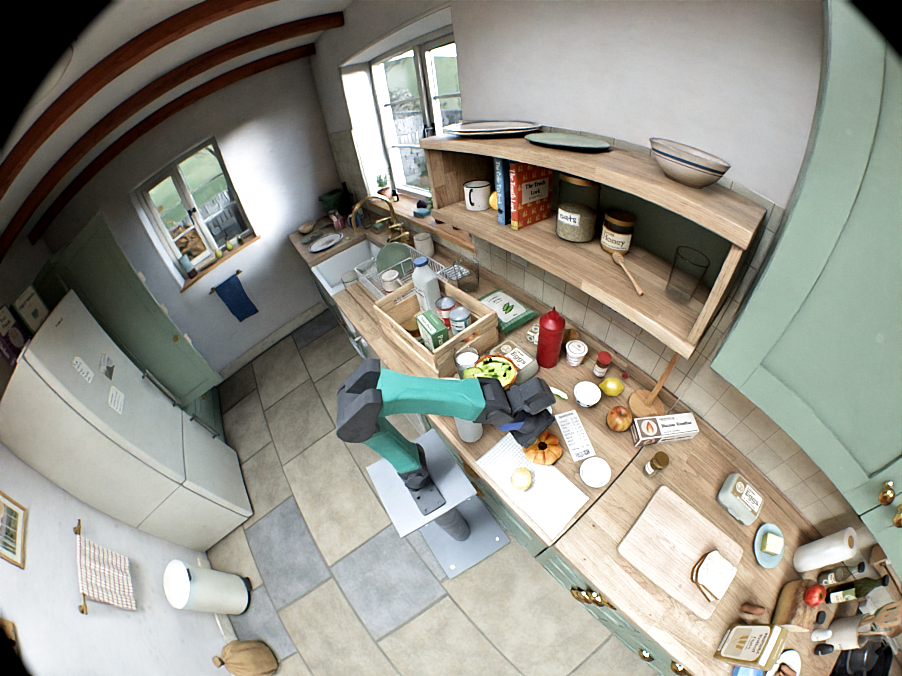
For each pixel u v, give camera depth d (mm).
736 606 497
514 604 1308
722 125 322
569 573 922
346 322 1579
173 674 458
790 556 525
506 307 1142
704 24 166
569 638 1165
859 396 190
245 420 2098
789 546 545
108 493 686
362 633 1220
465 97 746
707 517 672
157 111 573
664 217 562
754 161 320
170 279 1518
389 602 1334
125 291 791
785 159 261
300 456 1885
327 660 1101
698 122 357
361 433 479
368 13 598
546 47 442
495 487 802
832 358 218
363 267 1977
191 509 1180
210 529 1355
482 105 731
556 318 872
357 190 1932
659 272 601
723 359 380
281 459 1875
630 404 902
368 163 1661
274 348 2584
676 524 664
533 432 678
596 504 747
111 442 661
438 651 1169
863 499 194
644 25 252
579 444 855
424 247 1450
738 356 353
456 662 1130
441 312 1087
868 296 139
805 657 291
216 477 1404
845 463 226
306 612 1268
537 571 1403
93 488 599
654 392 829
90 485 581
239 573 1367
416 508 760
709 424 791
